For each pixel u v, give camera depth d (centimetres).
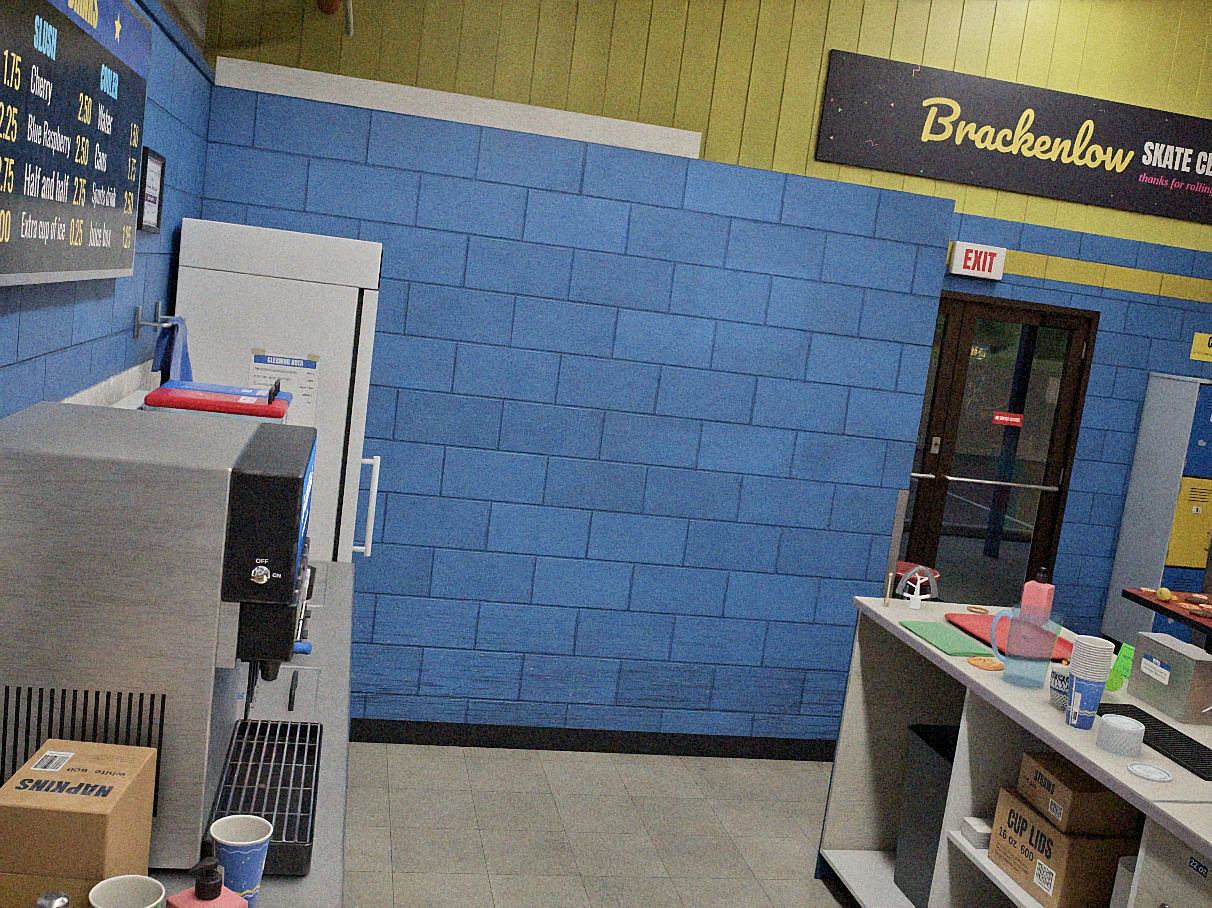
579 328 456.2
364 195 432.7
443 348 447.1
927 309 483.5
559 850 396.6
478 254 444.2
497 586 465.8
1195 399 691.3
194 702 179.5
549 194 446.0
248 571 178.1
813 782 482.4
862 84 667.1
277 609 182.5
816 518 488.2
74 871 152.4
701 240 460.3
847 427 484.7
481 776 447.3
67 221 218.5
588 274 453.6
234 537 176.9
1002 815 302.3
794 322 473.1
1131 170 708.4
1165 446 712.8
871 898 366.3
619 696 483.3
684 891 379.7
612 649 479.5
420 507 454.8
